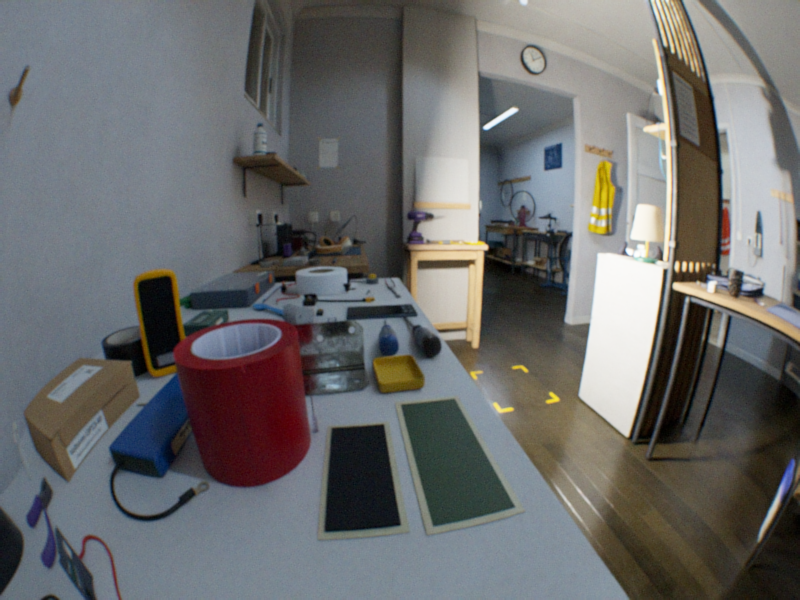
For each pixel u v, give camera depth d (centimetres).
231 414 19.8
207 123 86.8
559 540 16.8
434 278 251.7
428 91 218.8
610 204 264.8
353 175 232.9
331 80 213.1
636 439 120.8
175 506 17.1
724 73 136.1
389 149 233.3
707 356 198.0
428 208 238.9
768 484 45.6
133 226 53.2
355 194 236.3
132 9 29.0
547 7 178.4
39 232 21.6
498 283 499.5
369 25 207.0
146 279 33.7
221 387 19.3
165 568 12.0
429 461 25.5
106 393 23.5
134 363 34.9
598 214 268.4
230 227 115.3
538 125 497.0
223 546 15.6
